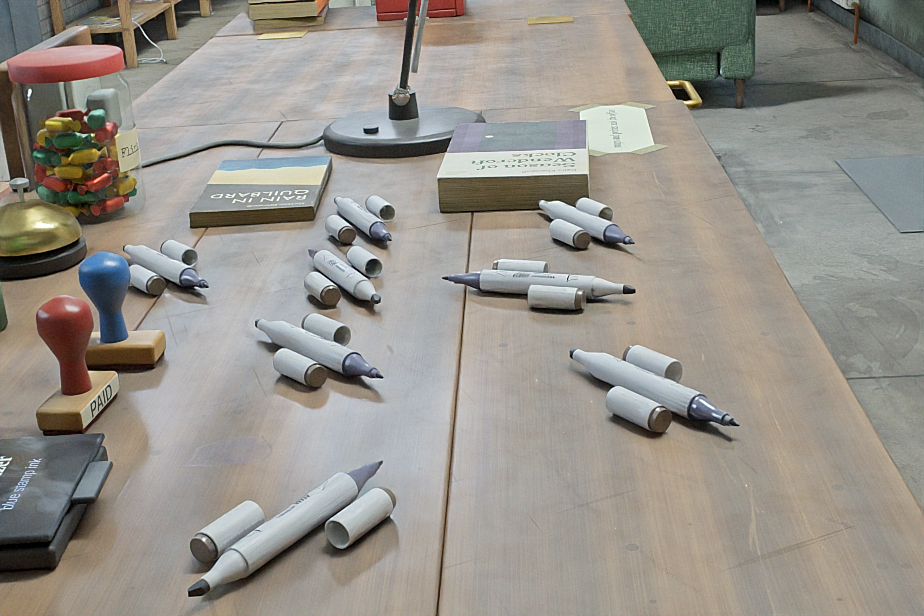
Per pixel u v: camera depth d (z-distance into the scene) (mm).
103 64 1136
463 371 817
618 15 2104
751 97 5735
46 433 766
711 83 6058
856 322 3287
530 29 2028
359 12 2306
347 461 713
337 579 604
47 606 598
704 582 584
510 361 827
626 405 730
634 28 1980
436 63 1808
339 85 1705
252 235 1111
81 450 702
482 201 1134
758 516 633
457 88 1640
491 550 619
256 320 892
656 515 640
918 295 3432
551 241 1047
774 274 945
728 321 867
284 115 1554
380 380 812
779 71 6217
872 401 2865
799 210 4177
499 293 943
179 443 747
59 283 1024
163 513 672
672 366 786
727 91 5877
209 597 597
